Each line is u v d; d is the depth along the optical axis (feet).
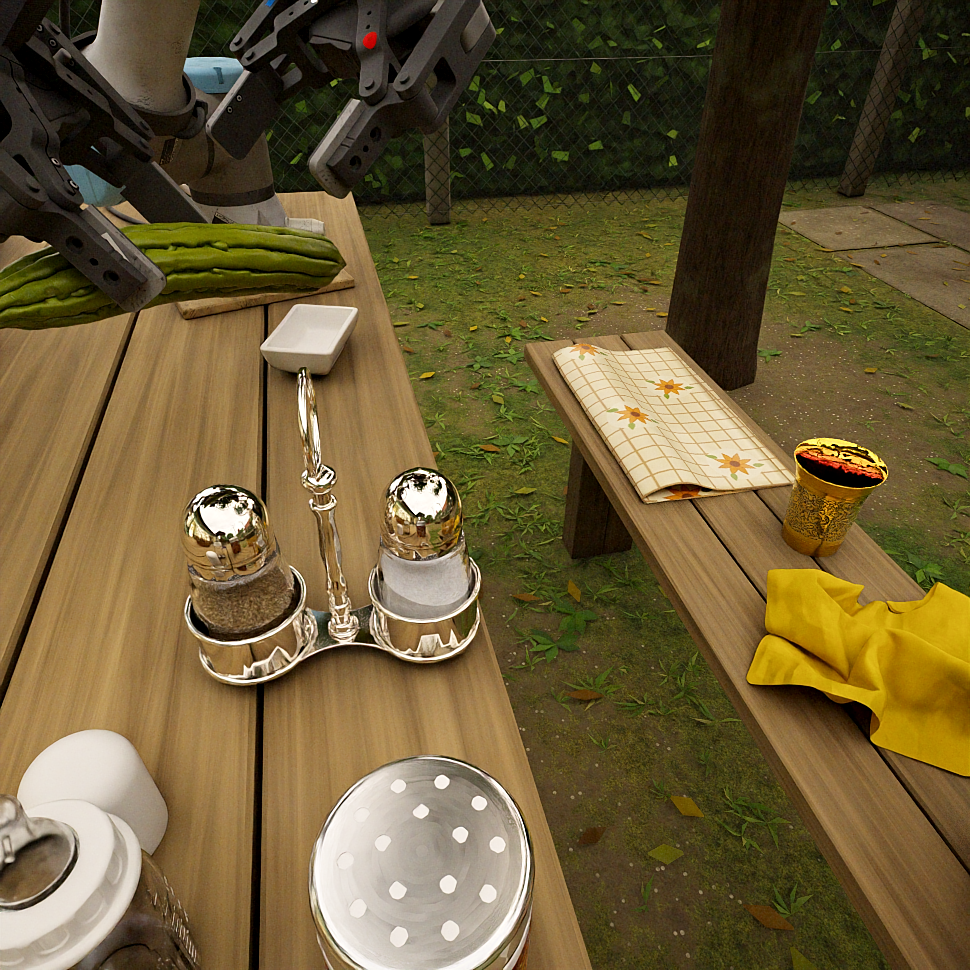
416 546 1.135
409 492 1.113
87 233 0.886
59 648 1.332
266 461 1.943
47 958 0.683
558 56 10.968
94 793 0.927
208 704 1.238
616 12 10.803
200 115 2.168
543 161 11.848
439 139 10.169
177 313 2.501
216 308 2.487
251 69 1.196
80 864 0.711
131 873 0.749
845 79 12.244
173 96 2.020
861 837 2.067
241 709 1.231
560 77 11.142
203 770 1.142
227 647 1.159
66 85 0.984
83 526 1.603
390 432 1.924
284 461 1.811
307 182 11.190
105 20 1.845
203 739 1.185
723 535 3.097
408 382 2.144
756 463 3.505
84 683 1.271
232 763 1.152
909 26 10.811
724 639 2.635
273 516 1.639
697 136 12.213
